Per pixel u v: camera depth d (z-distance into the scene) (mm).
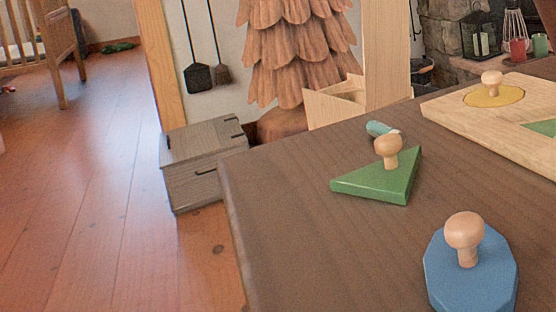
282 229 319
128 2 5721
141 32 2180
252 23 2005
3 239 1820
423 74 2523
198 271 1506
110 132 2857
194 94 2308
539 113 438
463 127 424
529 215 304
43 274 1580
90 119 3147
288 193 365
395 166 367
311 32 2052
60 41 3749
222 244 1632
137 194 2053
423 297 246
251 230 322
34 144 2801
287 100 2017
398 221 313
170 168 1801
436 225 304
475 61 2472
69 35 4061
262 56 2015
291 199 355
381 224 312
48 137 2894
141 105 3327
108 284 1494
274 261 287
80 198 2076
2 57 3390
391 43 1603
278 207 347
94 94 3758
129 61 4877
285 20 2033
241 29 2397
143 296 1422
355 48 2710
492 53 2504
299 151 436
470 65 2426
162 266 1551
